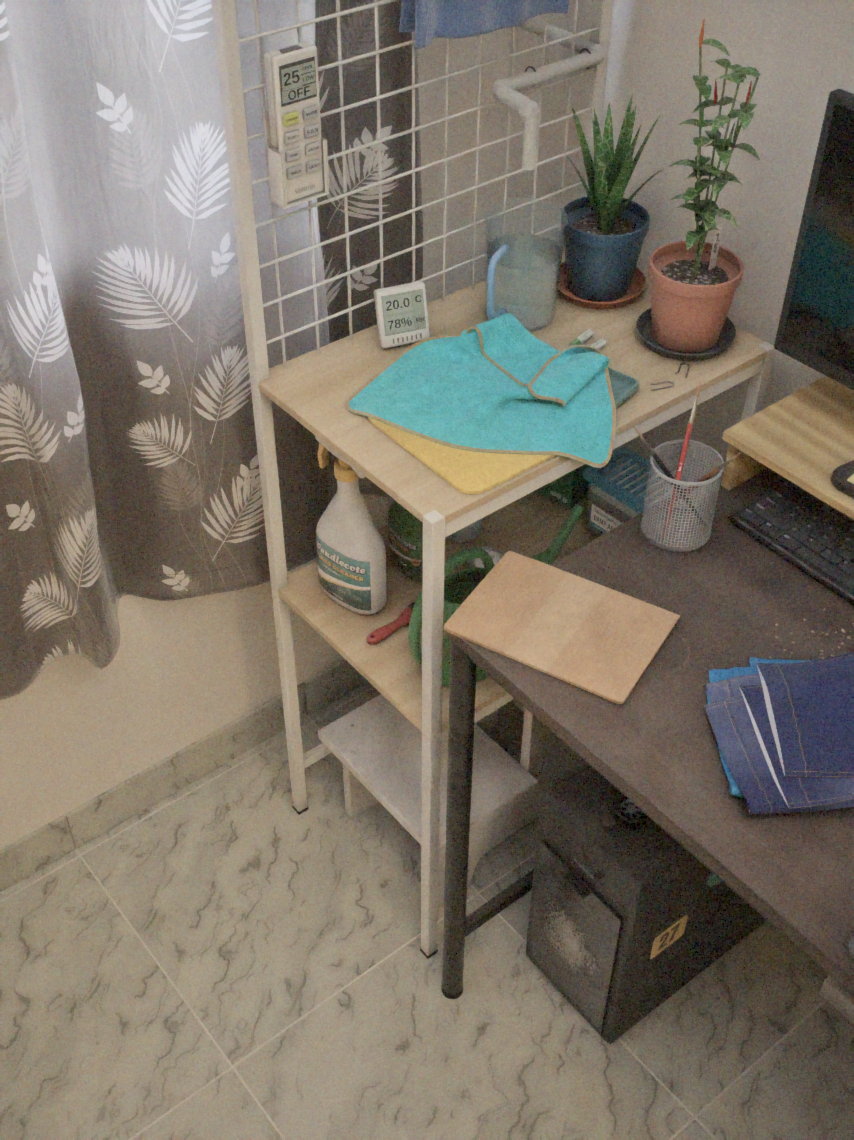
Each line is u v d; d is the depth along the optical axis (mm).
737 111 1435
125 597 1861
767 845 1195
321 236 1709
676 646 1383
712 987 1906
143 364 1569
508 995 1894
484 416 1490
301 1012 1873
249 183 1410
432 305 1703
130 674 1952
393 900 2011
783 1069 1816
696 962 1868
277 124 1370
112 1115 1762
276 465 1665
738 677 1338
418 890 2024
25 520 1609
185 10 1350
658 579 1461
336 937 1962
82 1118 1759
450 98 1753
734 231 1676
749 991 1902
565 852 1691
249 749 2227
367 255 1721
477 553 1580
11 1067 1812
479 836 1961
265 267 1573
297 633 2154
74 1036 1845
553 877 1738
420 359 1604
